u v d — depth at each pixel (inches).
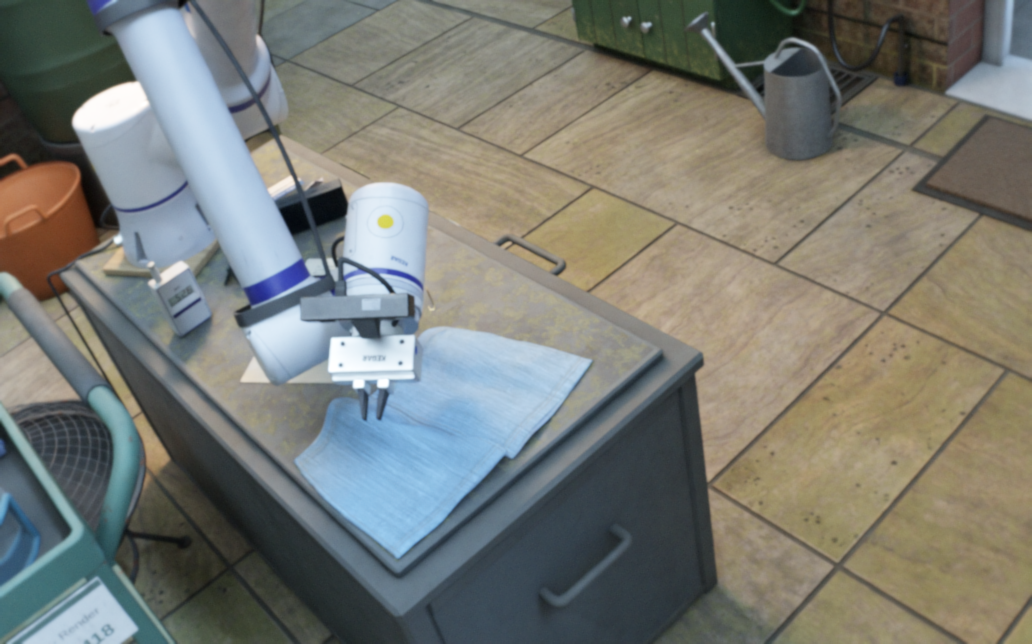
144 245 70.80
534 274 64.26
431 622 49.66
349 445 54.54
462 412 54.65
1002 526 68.08
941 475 72.49
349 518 51.08
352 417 54.33
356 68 144.13
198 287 65.20
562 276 98.89
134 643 75.69
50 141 118.13
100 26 47.06
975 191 95.01
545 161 115.08
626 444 54.94
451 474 51.82
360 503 51.69
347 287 47.14
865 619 65.28
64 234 111.78
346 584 54.85
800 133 103.50
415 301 47.40
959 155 99.78
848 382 81.25
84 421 77.18
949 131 104.35
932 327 83.79
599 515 56.22
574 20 129.34
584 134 117.81
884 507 71.57
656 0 116.36
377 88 137.83
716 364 85.86
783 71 106.09
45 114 112.84
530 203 109.35
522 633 55.76
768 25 118.07
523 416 53.73
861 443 76.36
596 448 52.68
